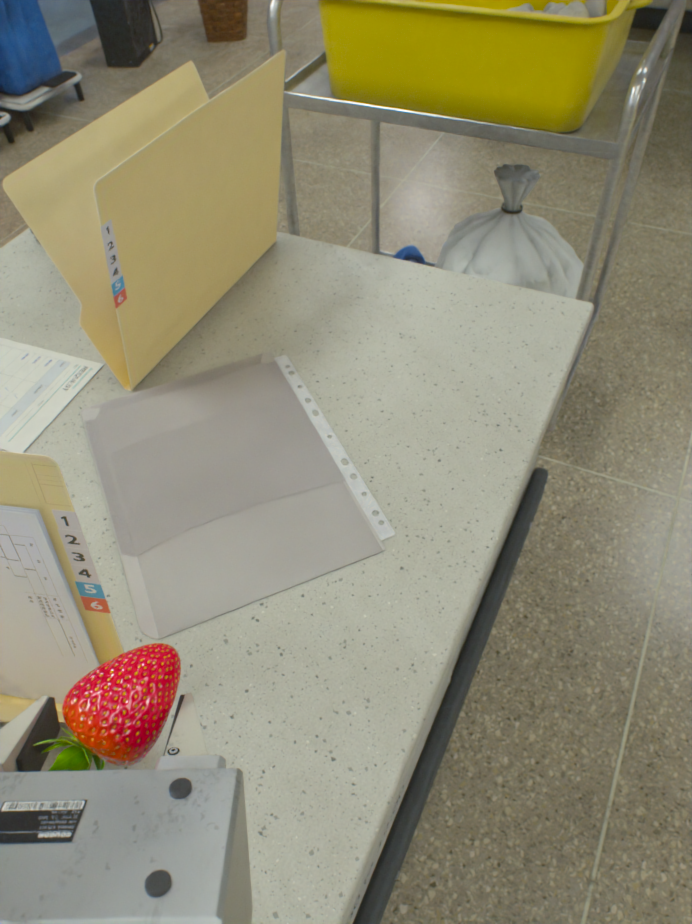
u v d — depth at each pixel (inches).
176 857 6.72
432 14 42.96
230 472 27.36
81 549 16.84
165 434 28.88
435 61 44.96
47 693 21.18
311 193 100.18
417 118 46.76
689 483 62.93
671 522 60.27
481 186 99.31
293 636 22.71
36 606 18.31
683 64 124.25
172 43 142.90
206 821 7.10
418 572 24.07
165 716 9.72
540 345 31.58
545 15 40.22
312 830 18.92
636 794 46.21
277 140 33.33
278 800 19.46
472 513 25.61
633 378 72.17
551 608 55.40
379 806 19.24
